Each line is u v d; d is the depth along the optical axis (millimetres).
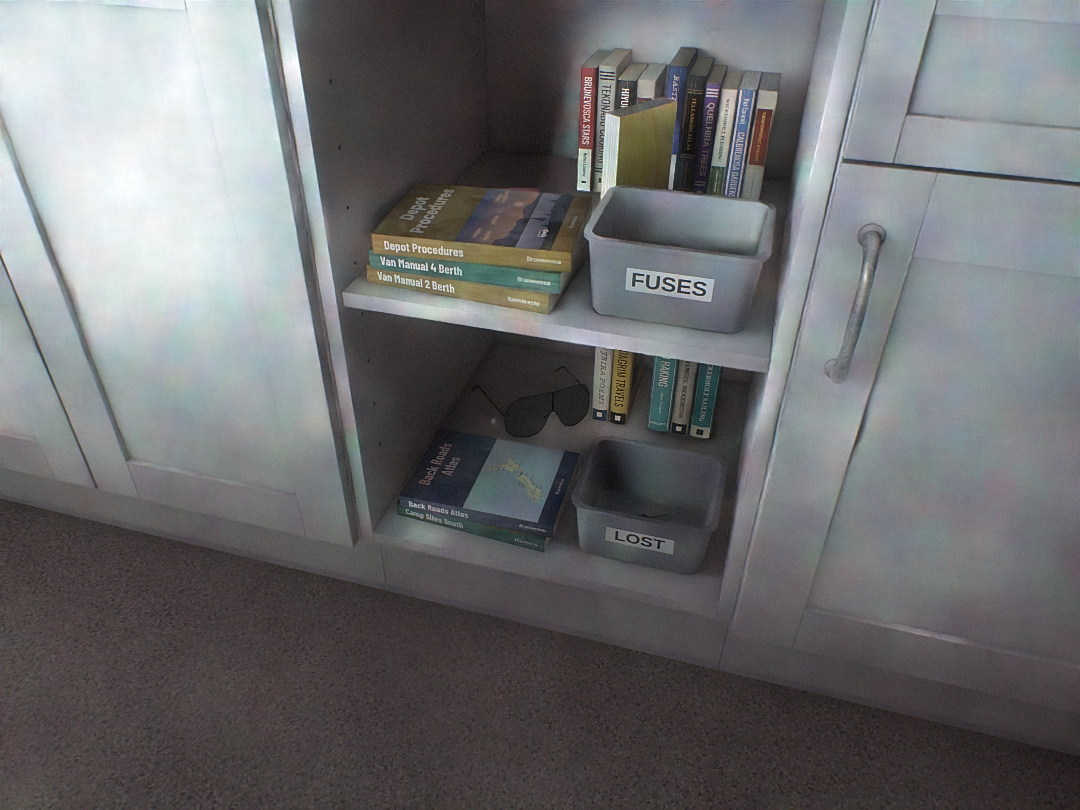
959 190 616
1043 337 669
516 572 1038
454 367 1277
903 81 585
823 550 862
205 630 1146
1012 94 577
